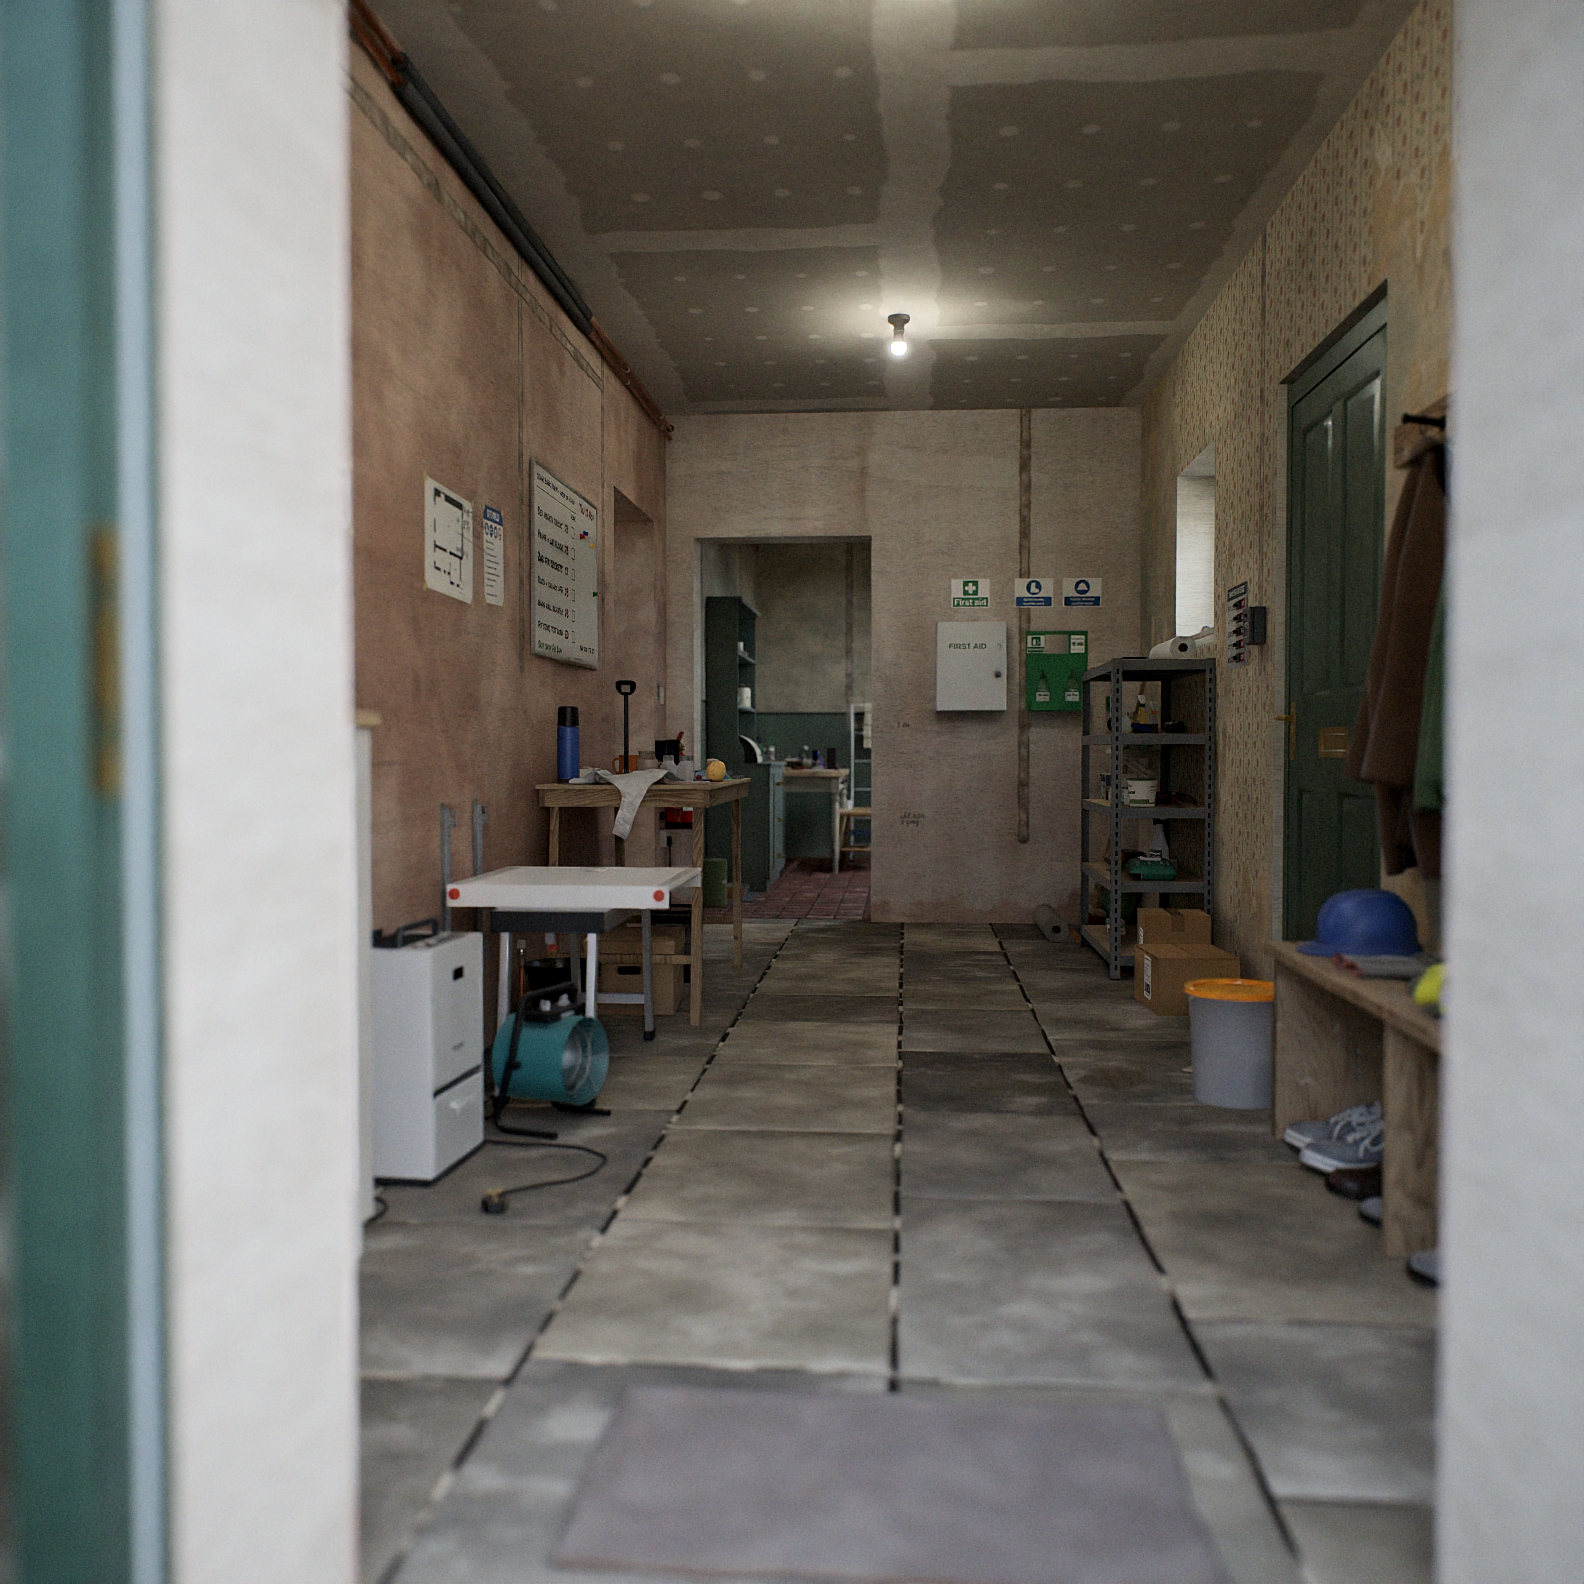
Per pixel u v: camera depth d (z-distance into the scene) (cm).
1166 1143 333.9
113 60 91.6
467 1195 294.9
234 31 120.2
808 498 758.7
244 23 122.0
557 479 520.8
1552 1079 114.5
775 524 760.5
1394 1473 181.8
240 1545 121.9
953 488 752.4
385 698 353.8
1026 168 438.6
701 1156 323.2
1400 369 353.6
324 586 139.0
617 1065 416.0
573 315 539.2
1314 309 428.3
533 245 480.1
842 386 702.2
